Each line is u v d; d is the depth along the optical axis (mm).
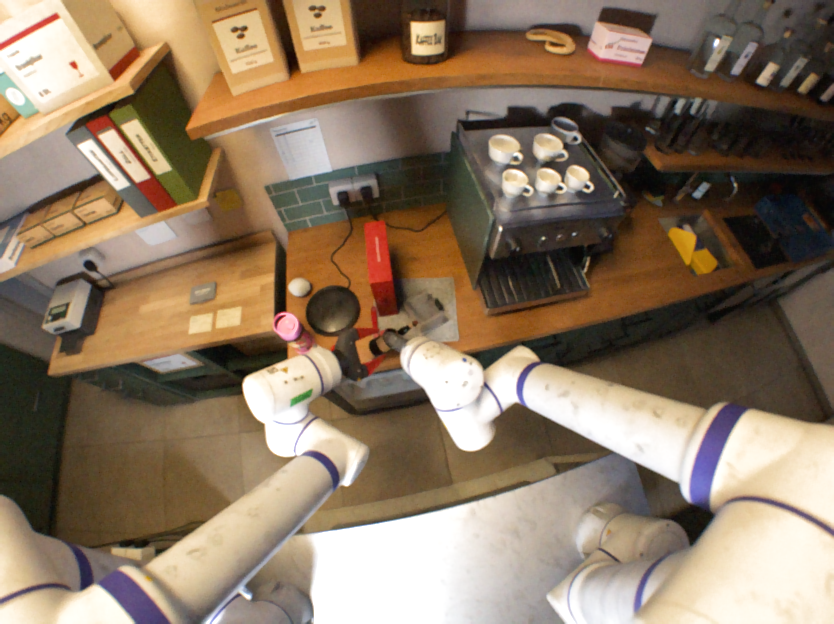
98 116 459
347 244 1185
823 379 1602
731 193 968
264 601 621
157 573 238
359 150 976
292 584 730
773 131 1045
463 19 652
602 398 430
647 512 786
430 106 879
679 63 669
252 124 554
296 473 495
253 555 334
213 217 1061
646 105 935
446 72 555
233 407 1815
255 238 1193
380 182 1107
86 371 1086
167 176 634
